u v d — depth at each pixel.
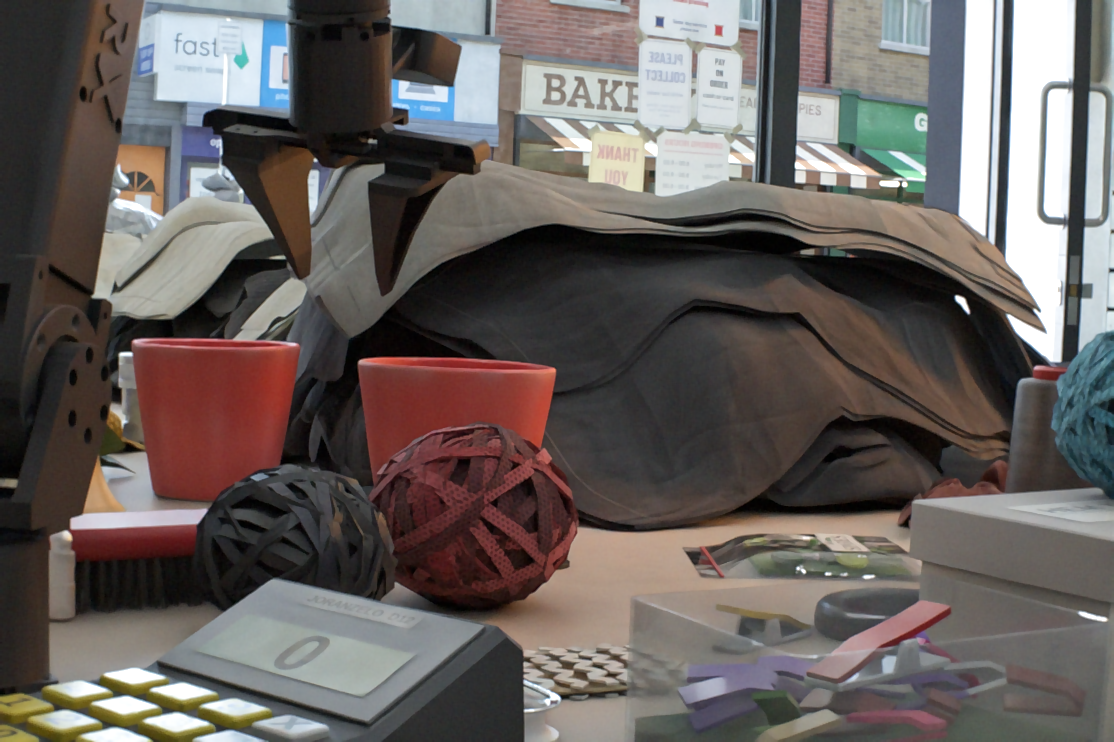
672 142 4.014
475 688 0.496
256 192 0.938
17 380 0.527
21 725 0.458
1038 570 0.565
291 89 0.907
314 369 1.132
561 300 1.136
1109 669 0.544
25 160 0.552
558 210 1.143
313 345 1.152
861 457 1.097
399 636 0.510
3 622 0.526
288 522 0.636
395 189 0.892
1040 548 0.564
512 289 1.143
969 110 4.819
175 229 1.765
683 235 1.175
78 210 0.567
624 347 1.106
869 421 1.188
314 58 0.887
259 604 0.547
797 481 1.082
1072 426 0.623
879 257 1.430
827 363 1.118
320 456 1.125
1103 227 4.378
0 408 0.528
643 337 1.107
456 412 0.894
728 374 1.084
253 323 1.531
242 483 0.659
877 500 1.119
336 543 0.637
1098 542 0.542
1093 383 0.614
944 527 0.603
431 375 0.891
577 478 1.023
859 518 1.073
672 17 3.989
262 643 0.522
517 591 0.735
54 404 0.534
